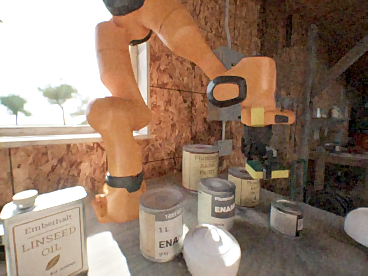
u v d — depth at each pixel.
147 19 0.461
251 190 0.537
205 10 0.974
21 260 0.248
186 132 0.963
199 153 0.641
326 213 0.524
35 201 0.272
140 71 0.843
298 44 1.832
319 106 2.498
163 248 0.337
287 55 1.687
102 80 0.476
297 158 2.109
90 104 0.395
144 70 0.799
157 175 0.867
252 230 0.441
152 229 0.334
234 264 0.272
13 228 0.239
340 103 3.345
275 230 0.433
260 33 1.351
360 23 1.926
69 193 0.319
